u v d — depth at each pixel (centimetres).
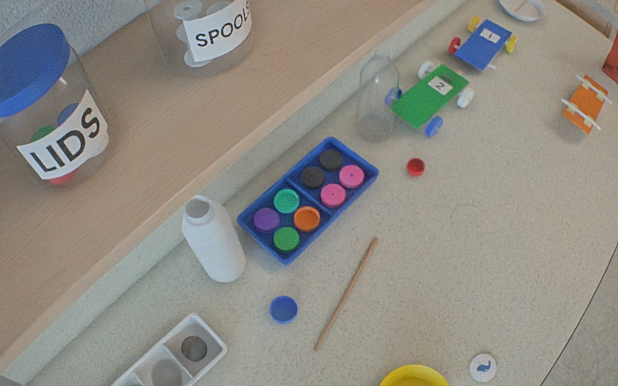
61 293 30.6
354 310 67.2
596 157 78.1
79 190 35.1
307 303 68.2
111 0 42.7
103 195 34.7
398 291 68.2
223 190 74.9
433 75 86.3
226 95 39.1
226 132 37.0
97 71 42.3
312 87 39.5
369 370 62.4
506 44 94.8
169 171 35.4
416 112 81.7
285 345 65.1
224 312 68.2
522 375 59.6
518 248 70.2
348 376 62.2
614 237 69.2
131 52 43.3
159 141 37.1
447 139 82.0
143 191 34.7
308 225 74.3
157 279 71.4
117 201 34.3
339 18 43.7
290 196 77.2
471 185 76.8
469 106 85.7
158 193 34.5
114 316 68.5
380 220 74.5
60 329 62.3
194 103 38.9
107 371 63.8
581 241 69.6
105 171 35.9
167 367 63.8
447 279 68.6
